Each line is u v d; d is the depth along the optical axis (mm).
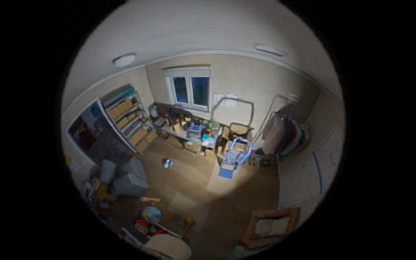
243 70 1172
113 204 629
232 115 1844
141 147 2057
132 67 1413
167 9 99
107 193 620
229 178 1672
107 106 966
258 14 89
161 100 2448
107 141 2333
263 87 1193
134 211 792
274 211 527
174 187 1515
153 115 2404
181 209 1120
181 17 180
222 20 214
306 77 590
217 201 1272
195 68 1406
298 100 932
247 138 1760
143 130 2061
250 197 1225
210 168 1914
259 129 1760
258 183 1448
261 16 93
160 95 2322
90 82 408
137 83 1785
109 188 742
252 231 412
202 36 484
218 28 318
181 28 303
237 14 137
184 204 1219
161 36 362
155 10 82
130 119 1639
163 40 455
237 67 1181
